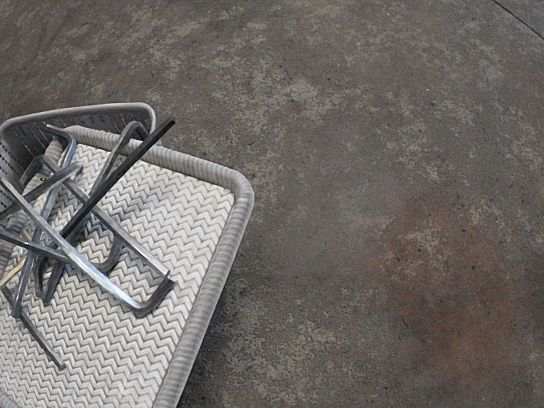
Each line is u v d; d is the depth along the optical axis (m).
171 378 0.370
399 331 0.527
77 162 0.467
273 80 0.713
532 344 0.496
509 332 0.509
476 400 0.474
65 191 0.478
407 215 0.595
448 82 0.693
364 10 0.780
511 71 0.701
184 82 0.725
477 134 0.645
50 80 0.764
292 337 0.534
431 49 0.728
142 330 0.404
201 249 0.438
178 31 0.785
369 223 0.594
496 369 0.489
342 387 0.502
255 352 0.529
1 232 0.409
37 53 0.809
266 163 0.645
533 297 0.526
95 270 0.409
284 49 0.743
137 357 0.393
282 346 0.530
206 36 0.772
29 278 0.432
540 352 0.489
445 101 0.676
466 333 0.517
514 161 0.620
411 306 0.540
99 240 0.448
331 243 0.585
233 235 0.429
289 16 0.781
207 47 0.758
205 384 0.513
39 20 0.869
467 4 0.786
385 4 0.786
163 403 0.359
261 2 0.805
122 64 0.759
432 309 0.535
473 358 0.501
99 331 0.405
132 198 0.468
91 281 0.429
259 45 0.751
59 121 0.554
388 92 0.689
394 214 0.597
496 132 0.645
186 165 0.468
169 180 0.475
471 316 0.526
